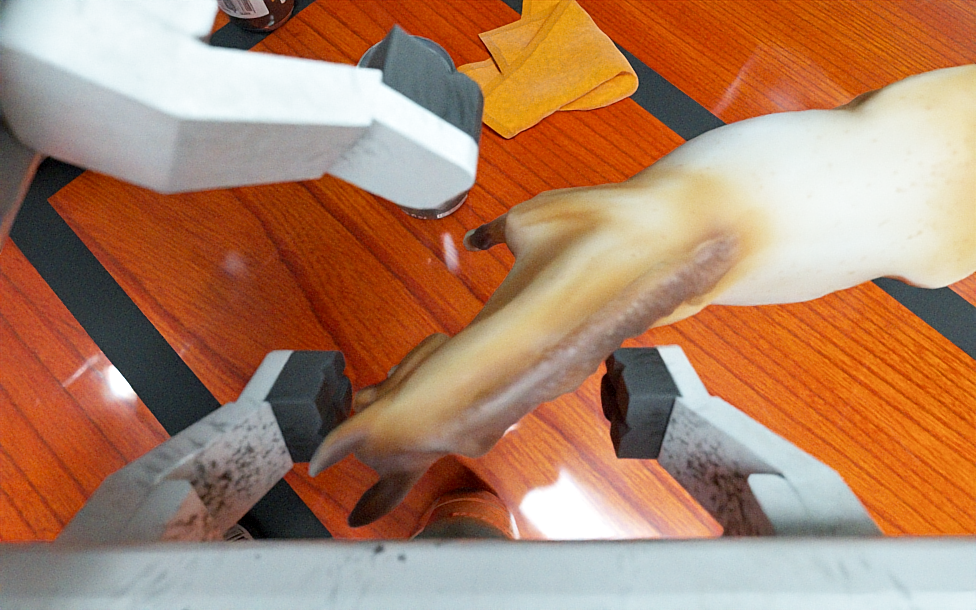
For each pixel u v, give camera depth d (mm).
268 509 292
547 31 380
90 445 302
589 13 402
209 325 324
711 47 393
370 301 330
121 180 355
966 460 302
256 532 275
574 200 109
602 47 363
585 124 371
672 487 297
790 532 57
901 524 292
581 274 87
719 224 95
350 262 338
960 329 326
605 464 300
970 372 318
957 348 323
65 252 339
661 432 85
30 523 289
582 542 50
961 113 89
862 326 327
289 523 290
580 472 299
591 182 357
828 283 107
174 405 309
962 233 92
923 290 334
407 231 345
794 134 100
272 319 326
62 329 323
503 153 364
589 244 94
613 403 95
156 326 324
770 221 97
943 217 92
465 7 404
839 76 386
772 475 64
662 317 91
